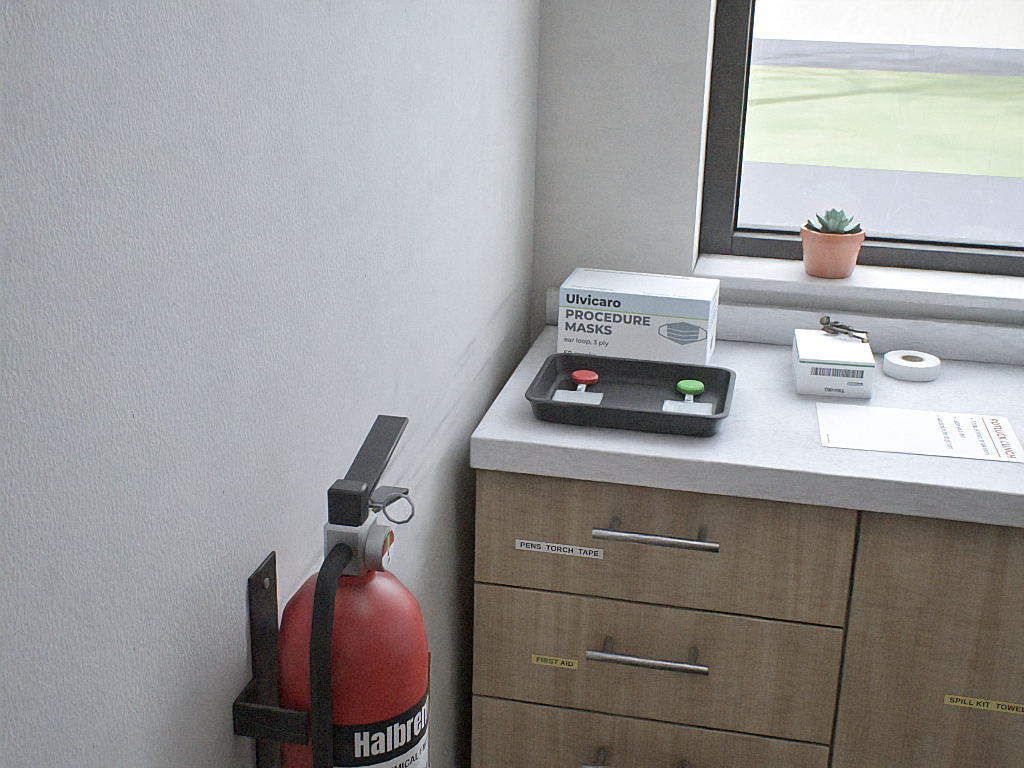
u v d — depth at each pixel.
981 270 1.844
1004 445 1.482
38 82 0.628
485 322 1.615
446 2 1.309
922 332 1.761
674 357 1.692
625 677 1.556
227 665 0.920
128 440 0.748
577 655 1.560
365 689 0.920
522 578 1.543
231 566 0.911
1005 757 1.485
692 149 1.776
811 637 1.489
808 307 1.810
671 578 1.503
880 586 1.452
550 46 1.773
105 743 0.756
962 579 1.430
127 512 0.755
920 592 1.445
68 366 0.678
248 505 0.930
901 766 1.516
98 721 0.745
